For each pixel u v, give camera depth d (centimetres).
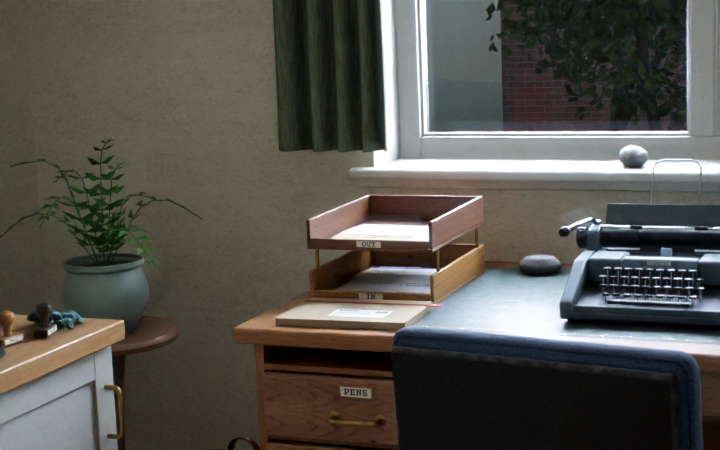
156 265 369.6
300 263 354.8
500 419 200.0
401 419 207.9
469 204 310.7
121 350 320.7
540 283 307.7
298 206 352.5
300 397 278.9
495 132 351.2
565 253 330.2
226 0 350.7
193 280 366.4
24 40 372.4
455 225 302.2
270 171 353.8
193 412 372.5
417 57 353.2
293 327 277.6
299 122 340.1
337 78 331.1
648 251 292.7
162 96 361.2
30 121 375.3
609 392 191.0
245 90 352.7
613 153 339.4
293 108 338.8
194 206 362.9
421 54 353.8
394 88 354.3
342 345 271.5
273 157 352.9
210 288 365.0
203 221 362.6
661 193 320.2
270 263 357.8
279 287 357.9
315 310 284.4
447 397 203.2
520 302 290.7
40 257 380.5
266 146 353.1
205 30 354.0
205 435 372.3
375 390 273.0
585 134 342.3
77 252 377.4
